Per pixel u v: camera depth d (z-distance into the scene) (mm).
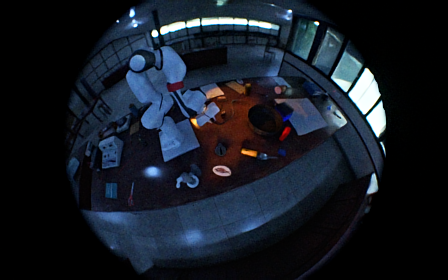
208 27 4483
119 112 2492
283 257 573
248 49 5189
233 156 784
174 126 703
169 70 373
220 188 669
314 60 1616
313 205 1201
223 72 3204
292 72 2478
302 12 861
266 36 5528
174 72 388
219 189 666
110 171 680
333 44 1674
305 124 935
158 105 520
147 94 416
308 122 938
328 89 1604
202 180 697
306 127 916
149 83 404
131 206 551
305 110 984
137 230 998
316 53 1424
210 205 1342
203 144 838
